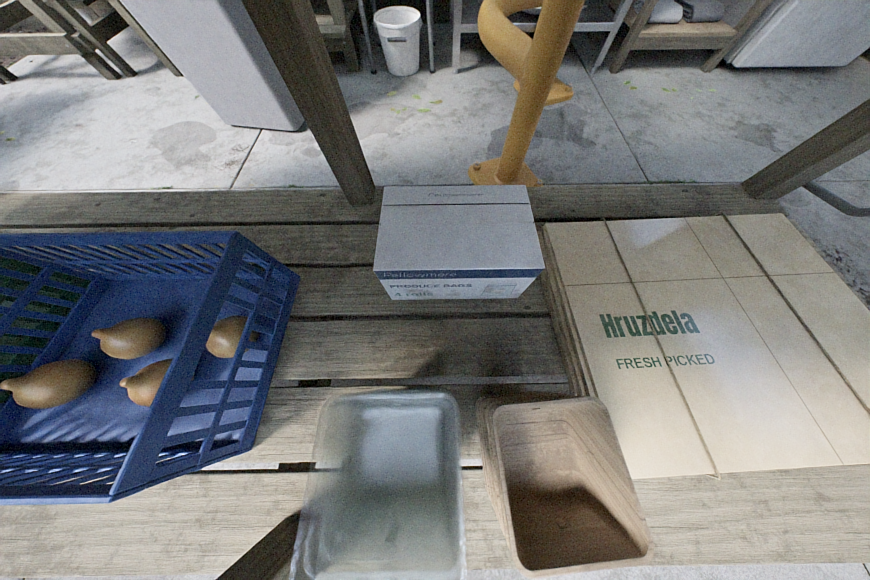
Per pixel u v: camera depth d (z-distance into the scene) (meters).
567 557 0.181
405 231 0.368
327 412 0.378
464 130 1.052
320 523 0.315
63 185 0.907
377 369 0.407
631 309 0.381
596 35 1.477
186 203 0.577
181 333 0.430
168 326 0.436
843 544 0.310
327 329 0.438
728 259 0.422
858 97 1.160
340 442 0.361
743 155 0.973
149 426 0.232
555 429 0.264
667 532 0.315
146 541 0.313
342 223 0.563
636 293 0.394
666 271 0.412
